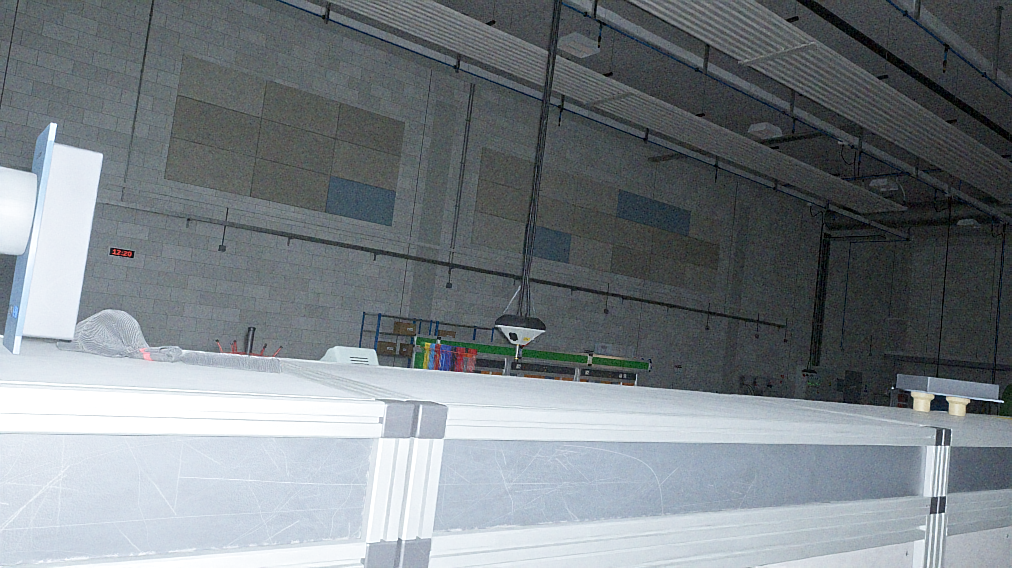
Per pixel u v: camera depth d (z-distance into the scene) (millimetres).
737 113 14287
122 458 503
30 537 472
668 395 1288
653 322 16625
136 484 509
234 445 549
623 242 15945
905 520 1179
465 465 675
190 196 10564
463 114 13421
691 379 17469
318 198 11735
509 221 14058
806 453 1021
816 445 1037
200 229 10693
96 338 730
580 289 15071
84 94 9774
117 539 502
